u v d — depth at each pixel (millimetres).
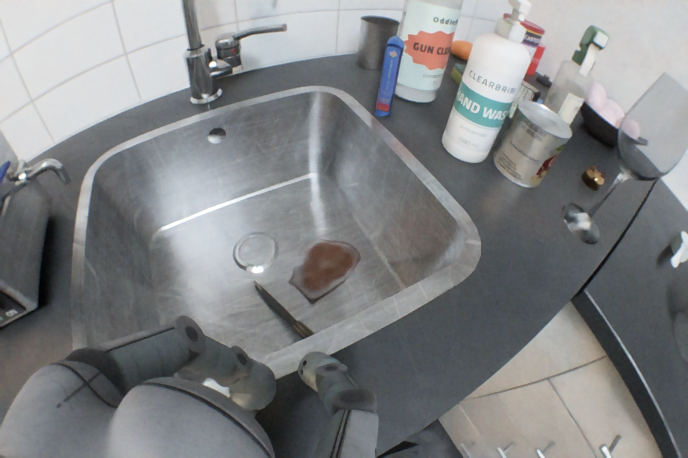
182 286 409
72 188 282
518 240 296
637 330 235
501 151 353
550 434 382
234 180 486
